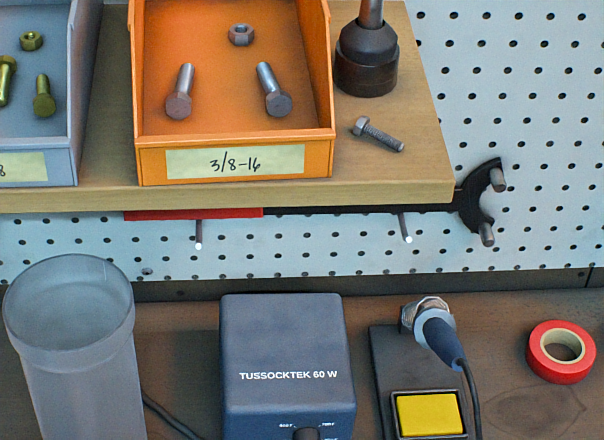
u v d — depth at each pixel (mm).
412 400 864
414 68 622
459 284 986
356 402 804
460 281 983
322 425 808
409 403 861
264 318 858
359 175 547
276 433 811
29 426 858
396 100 597
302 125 571
